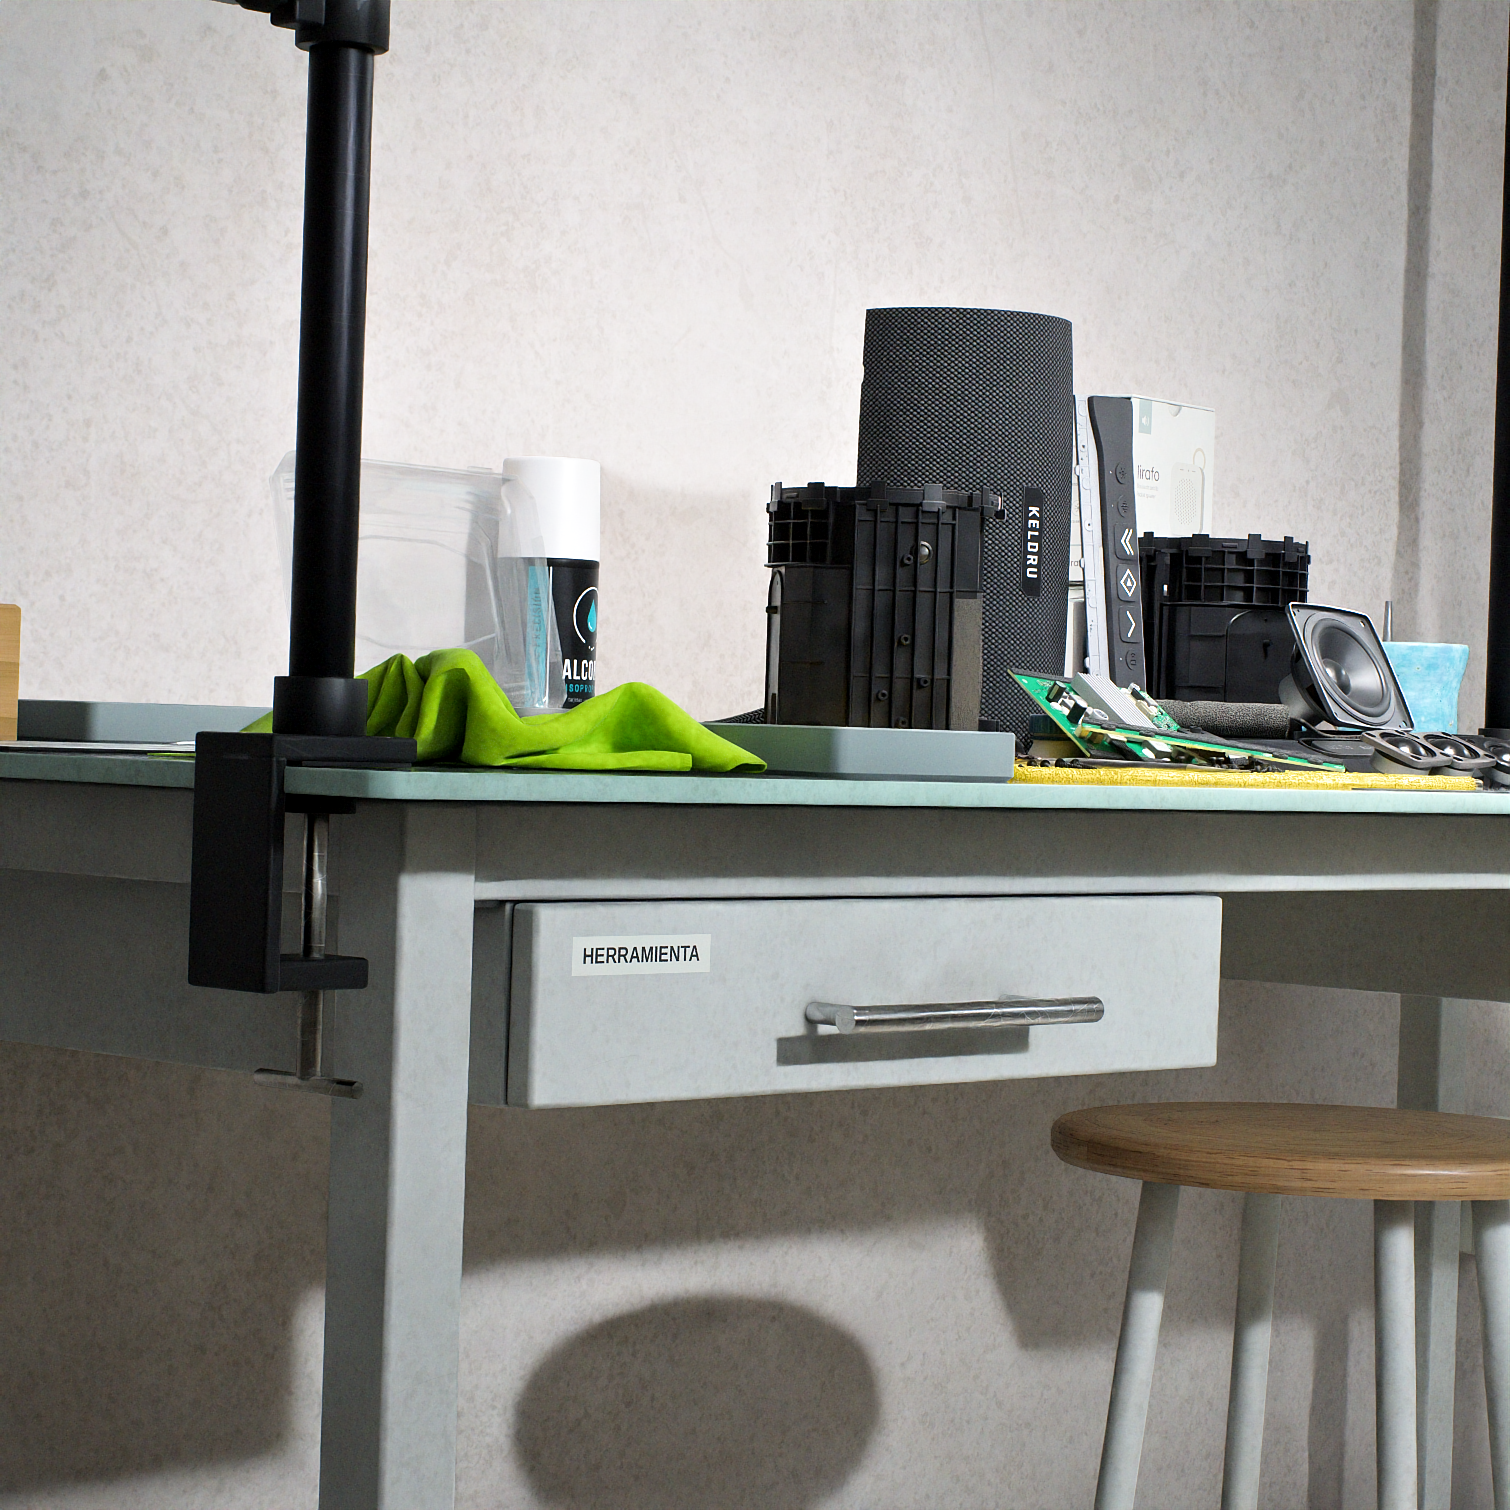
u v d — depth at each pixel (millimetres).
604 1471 2615
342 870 1548
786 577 2069
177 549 2336
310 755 1457
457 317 2491
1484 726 3145
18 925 1819
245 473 2371
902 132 2790
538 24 2534
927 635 2051
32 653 2262
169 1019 1737
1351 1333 3233
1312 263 3150
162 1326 2344
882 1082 1725
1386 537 3236
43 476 2264
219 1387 2377
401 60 2451
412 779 1419
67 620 2279
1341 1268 3220
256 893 1449
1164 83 3005
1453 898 2497
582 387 2571
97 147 2285
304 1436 2427
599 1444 2611
